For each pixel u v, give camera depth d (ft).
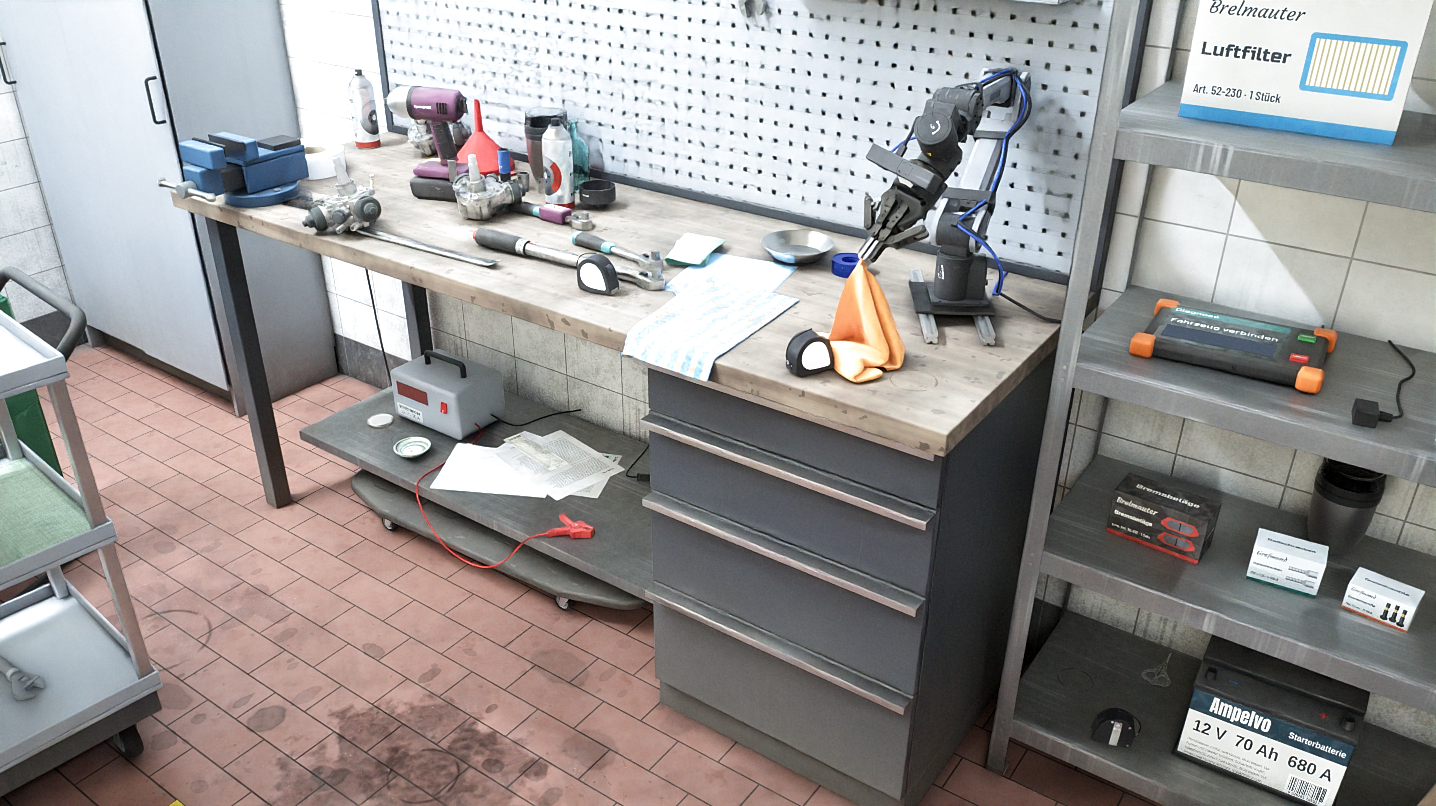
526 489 9.139
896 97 7.205
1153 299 6.656
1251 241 6.356
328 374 12.339
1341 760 6.235
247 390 9.522
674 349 6.152
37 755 6.658
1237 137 5.163
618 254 7.384
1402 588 5.894
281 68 10.814
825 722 6.892
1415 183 4.669
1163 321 6.137
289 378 11.922
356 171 9.130
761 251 7.522
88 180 11.420
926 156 5.712
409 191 8.661
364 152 9.627
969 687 7.345
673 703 7.828
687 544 6.996
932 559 5.942
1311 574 6.033
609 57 8.440
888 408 5.578
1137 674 7.462
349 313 11.915
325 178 8.959
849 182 7.652
